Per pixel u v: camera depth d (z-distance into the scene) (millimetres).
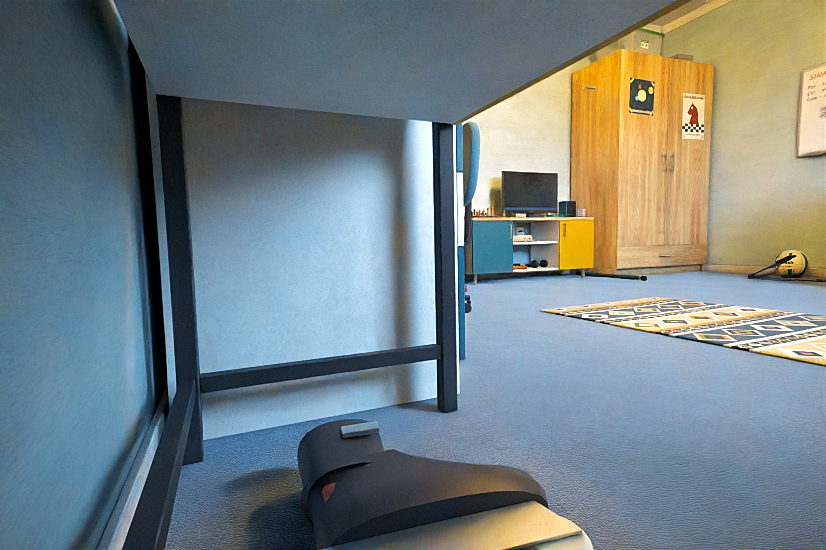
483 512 504
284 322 907
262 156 871
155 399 846
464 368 1292
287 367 827
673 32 4716
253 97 719
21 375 317
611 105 3970
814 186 3685
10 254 311
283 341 908
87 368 459
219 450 817
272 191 882
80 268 454
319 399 946
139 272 755
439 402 978
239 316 872
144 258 808
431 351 944
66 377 401
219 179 843
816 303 2346
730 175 4258
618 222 3971
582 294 2906
